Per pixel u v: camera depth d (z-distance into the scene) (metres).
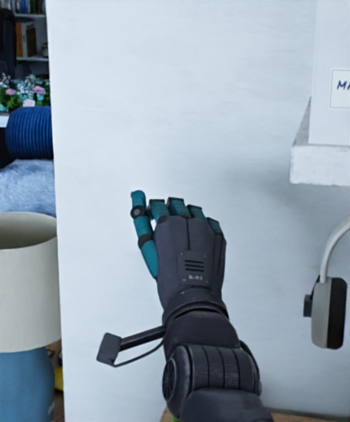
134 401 1.273
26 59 6.274
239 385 0.735
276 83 1.070
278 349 1.190
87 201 1.184
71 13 1.103
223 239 0.881
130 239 1.188
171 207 0.907
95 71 1.120
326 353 1.175
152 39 1.089
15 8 6.188
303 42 1.047
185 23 1.072
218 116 1.101
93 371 1.272
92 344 1.258
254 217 1.135
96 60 1.115
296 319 1.169
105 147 1.152
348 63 0.789
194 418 0.690
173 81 1.100
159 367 1.244
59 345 1.779
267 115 1.086
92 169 1.167
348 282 1.134
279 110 1.080
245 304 1.179
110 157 1.155
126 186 1.163
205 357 0.737
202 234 0.867
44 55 6.239
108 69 1.115
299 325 1.170
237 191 1.128
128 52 1.102
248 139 1.102
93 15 1.097
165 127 1.123
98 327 1.246
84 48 1.114
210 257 0.858
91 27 1.102
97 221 1.191
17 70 6.325
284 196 1.116
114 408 1.285
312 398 1.202
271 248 1.143
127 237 1.188
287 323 1.174
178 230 0.861
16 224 1.483
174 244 0.851
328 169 0.814
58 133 1.161
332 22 0.781
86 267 1.218
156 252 0.858
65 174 1.179
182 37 1.079
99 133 1.147
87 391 1.286
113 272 1.211
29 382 1.424
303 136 0.848
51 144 3.514
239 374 0.738
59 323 1.383
